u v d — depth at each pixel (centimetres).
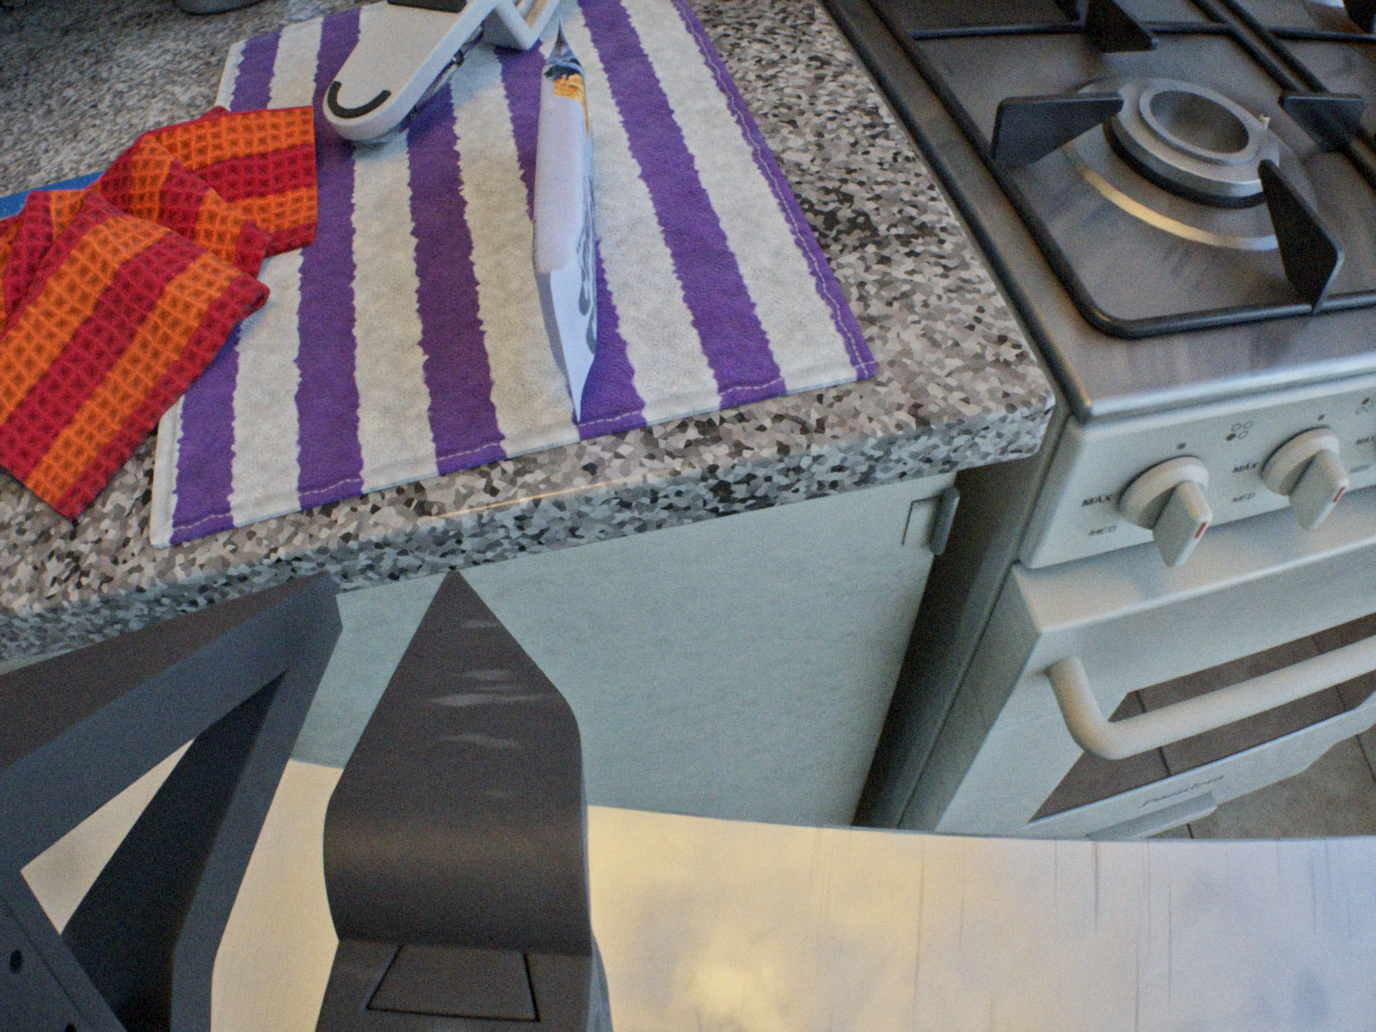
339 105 39.6
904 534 44.9
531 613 44.0
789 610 48.4
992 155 42.7
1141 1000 22.4
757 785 67.9
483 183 39.9
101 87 49.7
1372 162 44.5
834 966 23.7
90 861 25.6
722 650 50.4
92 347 34.4
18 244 33.4
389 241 38.3
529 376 34.0
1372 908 22.8
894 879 24.8
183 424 33.9
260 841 26.0
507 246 37.6
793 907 24.6
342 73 40.5
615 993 23.6
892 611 50.8
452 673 10.1
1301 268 37.7
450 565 33.3
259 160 39.6
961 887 24.6
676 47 45.2
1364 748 112.3
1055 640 45.2
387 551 31.9
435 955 6.9
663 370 33.8
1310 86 48.5
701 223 37.8
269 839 26.0
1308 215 36.3
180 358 35.0
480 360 34.5
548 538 33.2
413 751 8.2
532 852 7.0
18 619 30.5
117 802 26.6
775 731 60.5
